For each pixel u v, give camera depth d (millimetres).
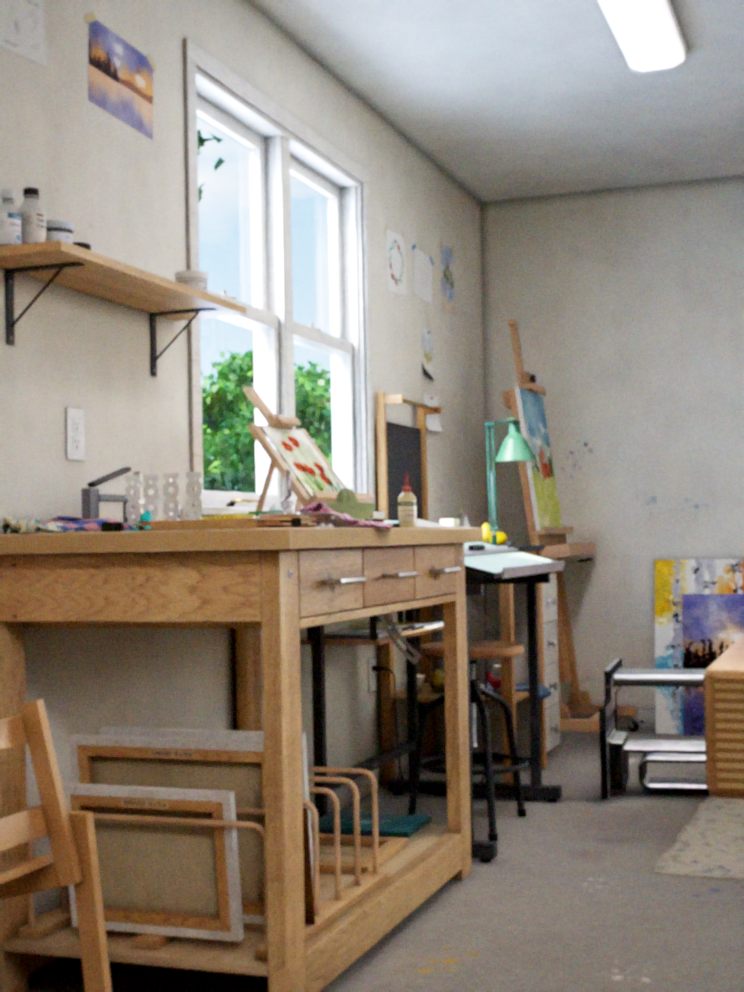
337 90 4602
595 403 6164
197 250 3549
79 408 3006
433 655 4020
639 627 6076
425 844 3350
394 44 4296
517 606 5194
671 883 3394
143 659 3243
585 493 6171
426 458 5280
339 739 4443
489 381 6333
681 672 4564
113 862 2600
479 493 6192
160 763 2679
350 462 4726
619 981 2660
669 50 4236
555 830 4029
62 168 2969
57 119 2956
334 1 3943
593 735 5911
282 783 2411
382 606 2939
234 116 3969
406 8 4006
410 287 5306
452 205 5907
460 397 5938
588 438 6171
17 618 2602
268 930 2413
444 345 5727
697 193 6031
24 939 2611
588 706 6028
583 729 5512
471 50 4363
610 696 4413
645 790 4626
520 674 5184
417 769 4165
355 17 4067
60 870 2042
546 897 3286
